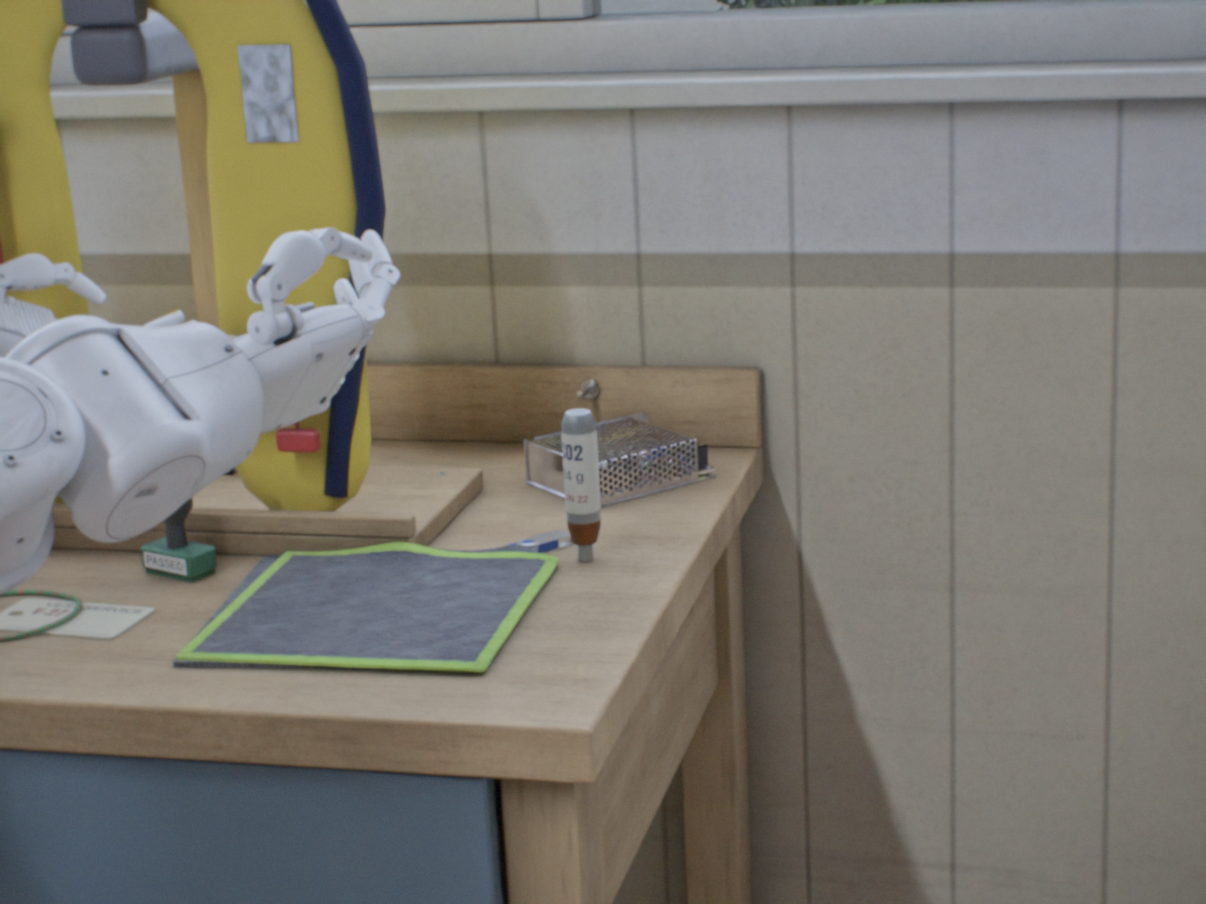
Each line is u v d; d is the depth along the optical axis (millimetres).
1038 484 1778
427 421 1874
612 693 1301
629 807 1495
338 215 1529
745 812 1894
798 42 1758
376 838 1316
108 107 1849
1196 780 1821
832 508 1828
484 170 1813
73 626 1455
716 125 1754
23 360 1018
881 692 1867
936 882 1907
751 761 1916
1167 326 1714
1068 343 1737
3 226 1594
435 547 1590
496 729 1260
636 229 1796
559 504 1680
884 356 1777
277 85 1508
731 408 1803
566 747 1253
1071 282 1722
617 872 1463
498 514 1662
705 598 1755
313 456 1589
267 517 1578
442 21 1836
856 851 1917
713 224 1779
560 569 1528
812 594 1855
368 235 1224
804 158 1745
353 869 1327
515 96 1759
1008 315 1742
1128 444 1750
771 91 1707
